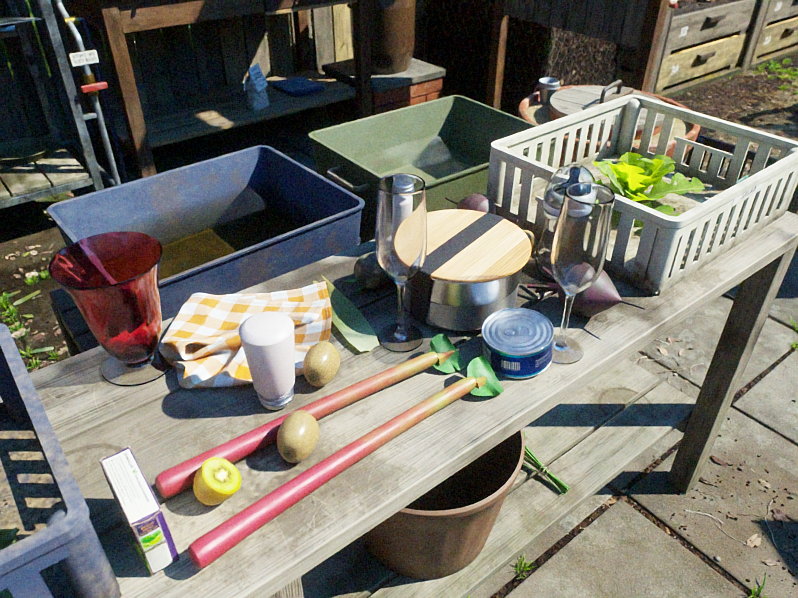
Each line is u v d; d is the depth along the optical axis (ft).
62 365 2.579
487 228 2.845
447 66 11.779
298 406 2.398
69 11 8.241
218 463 2.044
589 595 4.145
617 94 6.142
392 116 5.287
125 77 7.441
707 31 11.883
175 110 9.131
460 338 2.727
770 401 5.573
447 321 2.691
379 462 2.185
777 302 6.754
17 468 2.127
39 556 1.513
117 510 2.027
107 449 2.228
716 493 4.767
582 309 2.739
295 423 2.109
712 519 4.606
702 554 4.404
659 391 4.632
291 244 3.725
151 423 2.327
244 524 1.891
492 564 3.529
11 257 7.410
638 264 2.965
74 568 1.599
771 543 4.451
